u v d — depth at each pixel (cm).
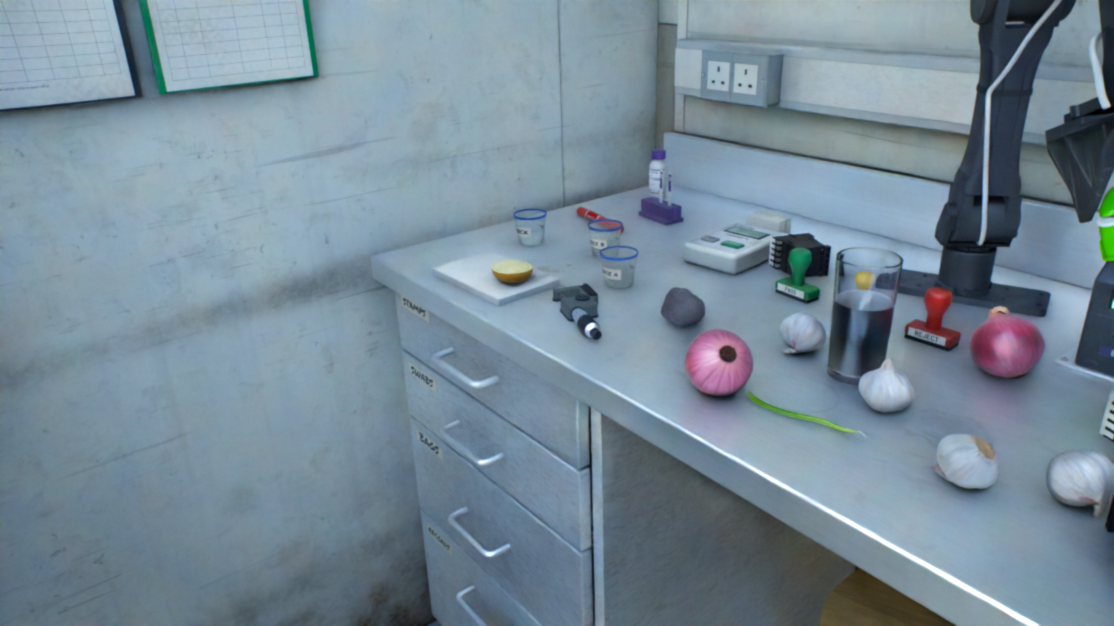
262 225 126.5
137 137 112.3
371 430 150.3
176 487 130.6
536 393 107.5
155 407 124.7
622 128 166.4
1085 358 90.3
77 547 123.8
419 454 145.3
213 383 129.2
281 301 132.1
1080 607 59.3
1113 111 70.7
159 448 127.0
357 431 148.5
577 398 95.5
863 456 76.9
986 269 106.5
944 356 94.8
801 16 137.9
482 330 109.3
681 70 156.9
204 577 138.3
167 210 117.4
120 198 113.2
